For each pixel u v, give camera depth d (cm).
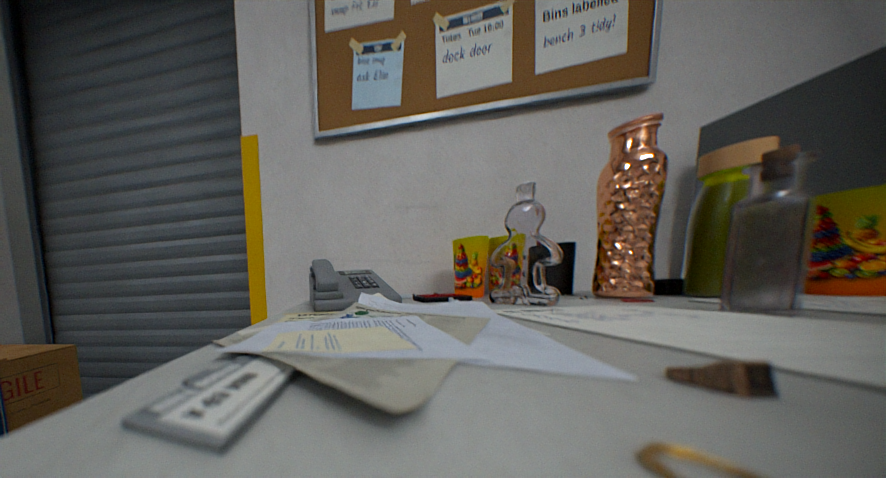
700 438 7.3
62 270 134.8
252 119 72.8
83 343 135.8
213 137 113.6
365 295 43.6
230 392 11.2
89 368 136.5
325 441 8.1
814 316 21.6
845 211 31.2
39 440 9.0
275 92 70.8
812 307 24.0
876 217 29.7
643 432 7.7
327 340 20.3
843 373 10.3
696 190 52.7
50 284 137.9
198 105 113.1
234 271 116.2
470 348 16.4
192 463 7.4
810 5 49.7
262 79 71.2
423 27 61.3
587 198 59.6
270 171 73.3
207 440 7.9
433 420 9.0
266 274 76.7
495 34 58.6
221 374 13.6
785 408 8.6
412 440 7.9
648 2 53.1
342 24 64.5
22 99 129.7
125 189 123.8
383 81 64.0
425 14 60.9
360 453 7.4
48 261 135.7
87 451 8.2
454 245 56.7
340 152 69.1
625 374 11.8
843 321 18.4
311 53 68.0
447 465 6.8
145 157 120.5
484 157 62.8
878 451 6.5
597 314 26.1
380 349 16.9
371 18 63.2
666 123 55.5
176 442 8.4
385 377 12.6
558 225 61.2
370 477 6.5
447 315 30.2
